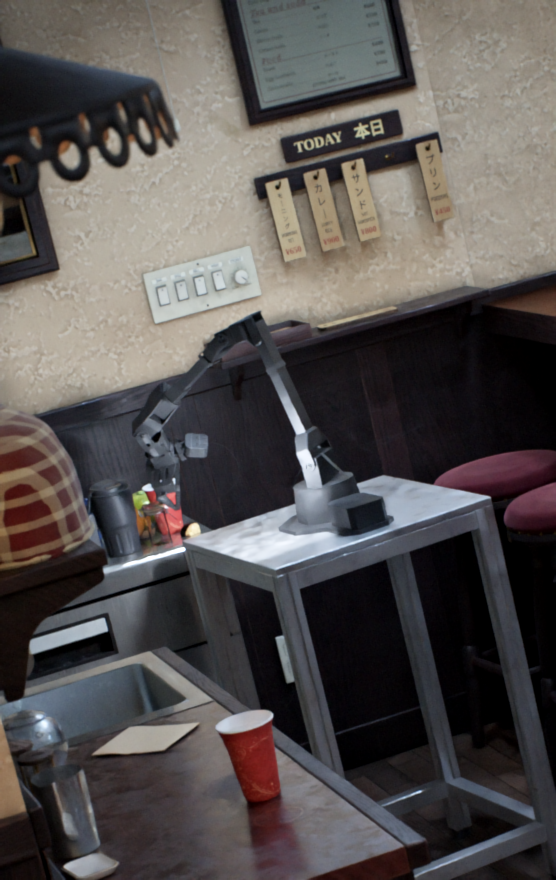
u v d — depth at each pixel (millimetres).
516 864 5381
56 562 2946
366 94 5955
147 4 5757
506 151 6114
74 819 3369
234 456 6024
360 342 6058
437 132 6034
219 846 3295
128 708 4297
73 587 2977
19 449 2960
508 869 5364
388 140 6014
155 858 3307
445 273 6116
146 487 5522
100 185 5819
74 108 1440
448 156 6071
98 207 5826
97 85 1488
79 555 2953
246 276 5938
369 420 6113
